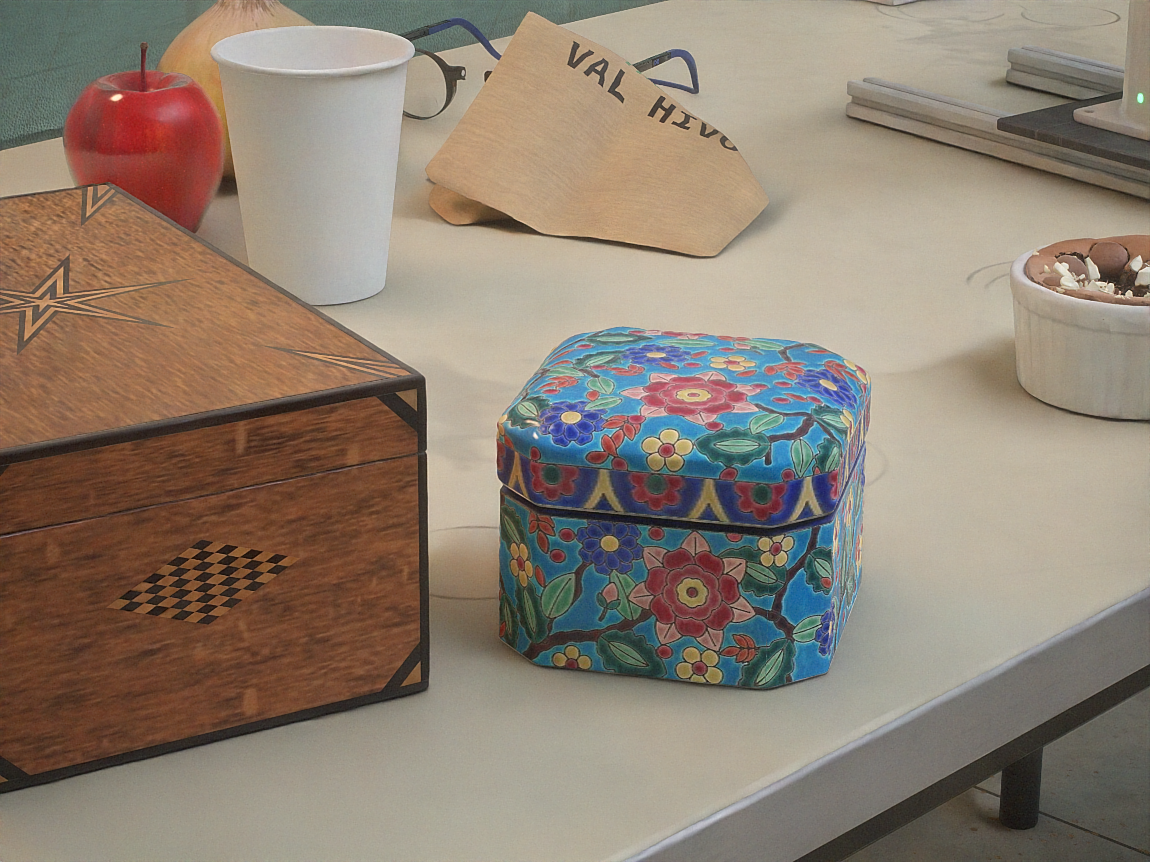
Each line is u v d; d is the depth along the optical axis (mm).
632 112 1462
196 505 869
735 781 877
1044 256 1211
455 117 1626
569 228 1409
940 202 1471
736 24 1853
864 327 1283
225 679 893
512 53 1459
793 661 938
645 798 867
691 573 928
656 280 1346
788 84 1704
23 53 2046
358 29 1331
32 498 841
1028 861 2359
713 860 864
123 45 2109
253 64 1326
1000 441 1151
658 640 939
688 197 1415
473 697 930
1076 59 1679
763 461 910
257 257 1308
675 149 1445
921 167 1534
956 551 1046
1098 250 1224
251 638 893
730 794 870
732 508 916
